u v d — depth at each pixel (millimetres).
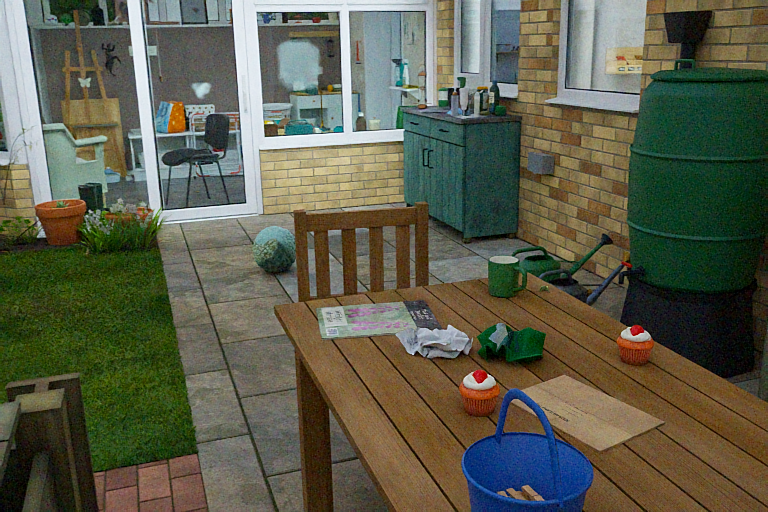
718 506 1064
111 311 4048
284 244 4509
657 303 3125
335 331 1734
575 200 4636
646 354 1521
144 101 5813
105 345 3583
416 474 1160
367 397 1417
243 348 3519
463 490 1116
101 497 2369
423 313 1837
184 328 3786
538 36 4840
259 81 6076
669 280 3054
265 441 2685
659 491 1103
